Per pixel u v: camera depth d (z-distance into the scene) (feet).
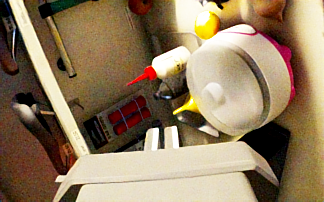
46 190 2.560
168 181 0.401
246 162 0.409
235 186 0.372
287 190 2.057
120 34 2.666
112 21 2.593
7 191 2.339
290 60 1.502
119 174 0.416
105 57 2.634
